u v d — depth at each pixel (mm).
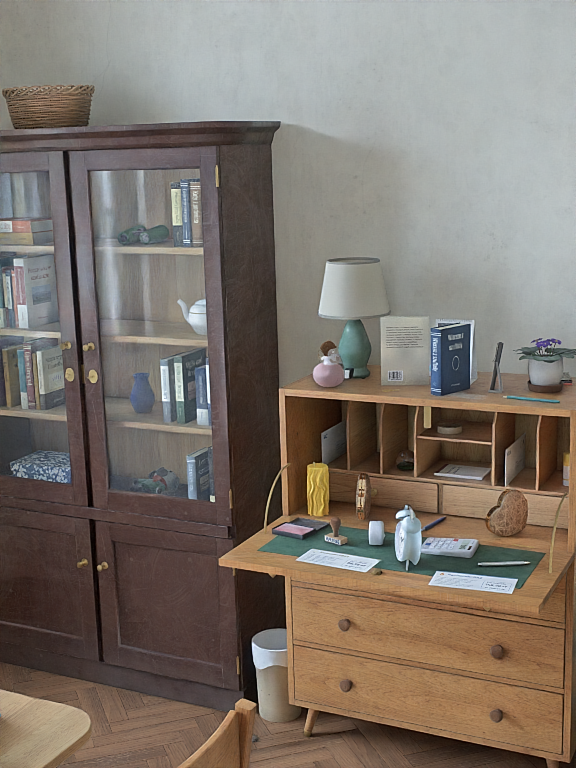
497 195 3376
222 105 3721
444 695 3297
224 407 3503
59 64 3971
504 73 3294
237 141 3434
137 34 3808
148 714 3758
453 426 3432
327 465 3558
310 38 3538
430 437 3357
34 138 3594
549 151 3282
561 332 3374
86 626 3938
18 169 3669
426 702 3328
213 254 3410
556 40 3211
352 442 3502
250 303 3589
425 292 3539
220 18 3661
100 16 3858
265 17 3591
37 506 3926
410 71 3417
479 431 3401
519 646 3159
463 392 3204
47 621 4026
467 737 3292
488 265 3432
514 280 3405
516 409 3025
